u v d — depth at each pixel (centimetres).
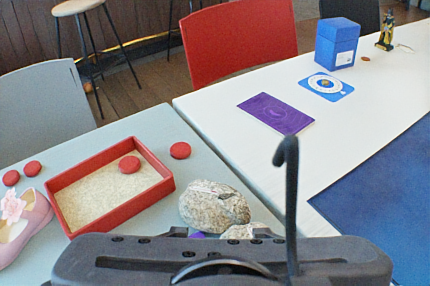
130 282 13.5
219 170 41.9
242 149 44.8
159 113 53.0
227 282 9.3
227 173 41.4
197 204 32.6
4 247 30.3
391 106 51.5
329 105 52.3
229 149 45.0
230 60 90.1
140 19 226.6
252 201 37.5
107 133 49.6
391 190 36.7
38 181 41.7
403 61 66.0
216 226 32.3
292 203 11.3
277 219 35.4
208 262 13.7
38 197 34.5
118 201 37.7
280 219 37.1
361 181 38.4
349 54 60.8
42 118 65.7
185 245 18.5
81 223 35.2
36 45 192.3
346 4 103.0
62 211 36.6
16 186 41.0
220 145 45.8
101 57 226.8
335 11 100.2
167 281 13.8
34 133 66.1
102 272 14.2
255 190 40.2
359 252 16.5
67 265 14.5
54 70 62.8
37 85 62.5
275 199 37.5
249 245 18.6
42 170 43.5
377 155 41.9
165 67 228.7
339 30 55.7
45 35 192.3
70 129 69.5
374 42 74.7
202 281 9.5
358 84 57.6
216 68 88.0
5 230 33.9
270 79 60.0
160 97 196.0
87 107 68.8
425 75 60.6
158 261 16.3
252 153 44.1
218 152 46.4
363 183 38.1
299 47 246.7
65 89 65.4
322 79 57.2
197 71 83.9
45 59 201.9
